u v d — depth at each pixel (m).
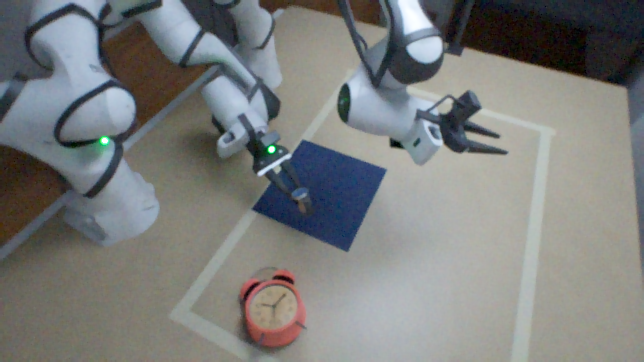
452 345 0.719
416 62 0.572
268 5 3.216
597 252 0.852
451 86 1.247
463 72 1.299
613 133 1.107
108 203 0.780
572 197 0.952
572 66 2.670
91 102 0.607
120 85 0.632
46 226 0.881
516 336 0.731
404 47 0.570
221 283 0.795
